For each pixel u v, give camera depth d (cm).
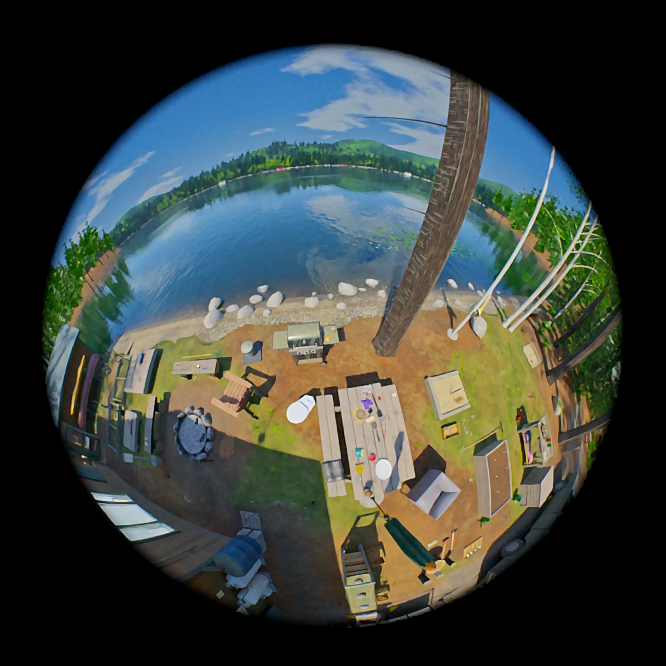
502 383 328.2
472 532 112.2
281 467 250.4
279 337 311.8
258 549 112.1
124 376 301.5
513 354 379.6
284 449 270.9
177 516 123.5
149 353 332.2
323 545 154.8
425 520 171.9
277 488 225.3
